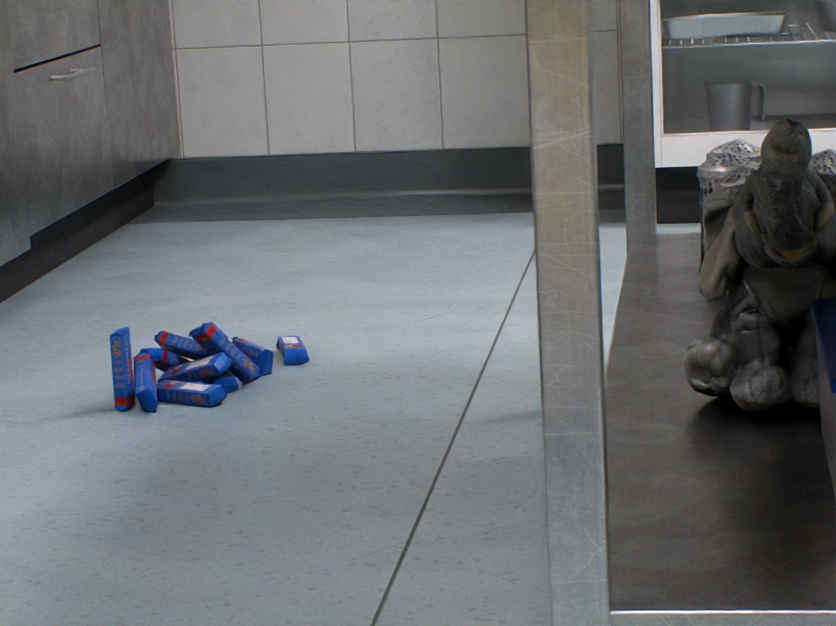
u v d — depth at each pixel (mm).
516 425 2699
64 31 3873
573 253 1319
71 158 3898
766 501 1589
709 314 2253
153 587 2148
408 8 4576
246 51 4646
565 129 1303
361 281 3719
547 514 1359
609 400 1913
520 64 4568
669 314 2263
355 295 3597
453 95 4603
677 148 4048
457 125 4616
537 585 2092
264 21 4626
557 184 1311
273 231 4304
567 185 1310
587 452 1346
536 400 2820
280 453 2626
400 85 4615
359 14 4593
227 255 4053
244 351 3086
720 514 1563
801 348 1845
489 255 3904
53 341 3357
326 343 3236
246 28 4635
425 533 2276
